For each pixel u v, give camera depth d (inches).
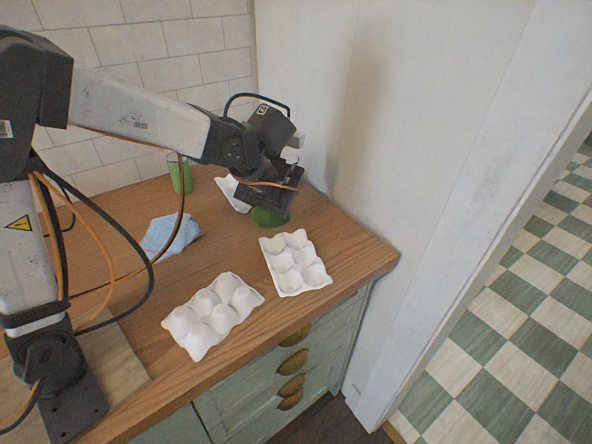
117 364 19.23
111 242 27.90
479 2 16.50
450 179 21.69
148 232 28.22
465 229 21.41
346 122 27.81
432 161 22.30
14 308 13.65
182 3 28.16
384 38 21.74
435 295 25.97
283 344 25.96
